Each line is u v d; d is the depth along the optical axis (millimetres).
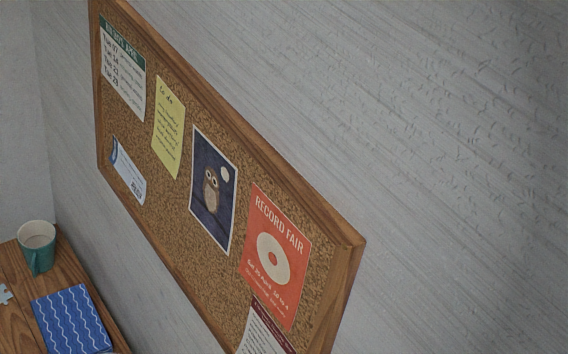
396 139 561
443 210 538
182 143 924
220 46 771
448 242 544
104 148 1240
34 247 1616
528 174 457
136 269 1326
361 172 615
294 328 802
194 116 866
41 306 1461
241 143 763
